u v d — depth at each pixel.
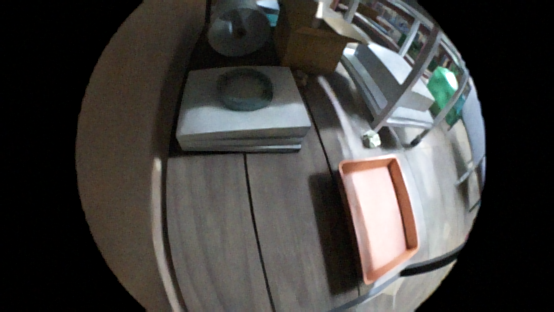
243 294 0.256
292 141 0.397
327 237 0.341
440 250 0.534
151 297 0.123
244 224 0.327
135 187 0.218
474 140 0.581
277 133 0.375
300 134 0.392
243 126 0.335
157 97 0.331
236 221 0.327
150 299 0.114
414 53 1.168
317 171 0.411
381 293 0.432
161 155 0.365
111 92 0.134
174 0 0.240
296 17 0.597
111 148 0.150
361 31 1.744
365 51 0.636
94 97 0.087
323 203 0.376
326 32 0.386
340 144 0.460
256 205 0.350
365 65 0.662
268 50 0.625
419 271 0.249
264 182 0.376
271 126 0.347
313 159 0.424
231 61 0.555
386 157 0.414
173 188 0.329
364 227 0.359
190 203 0.324
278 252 0.312
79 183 0.054
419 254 0.526
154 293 0.143
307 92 0.534
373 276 0.277
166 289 0.197
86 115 0.074
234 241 0.307
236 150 0.392
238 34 0.516
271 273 0.288
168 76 0.391
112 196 0.140
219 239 0.303
